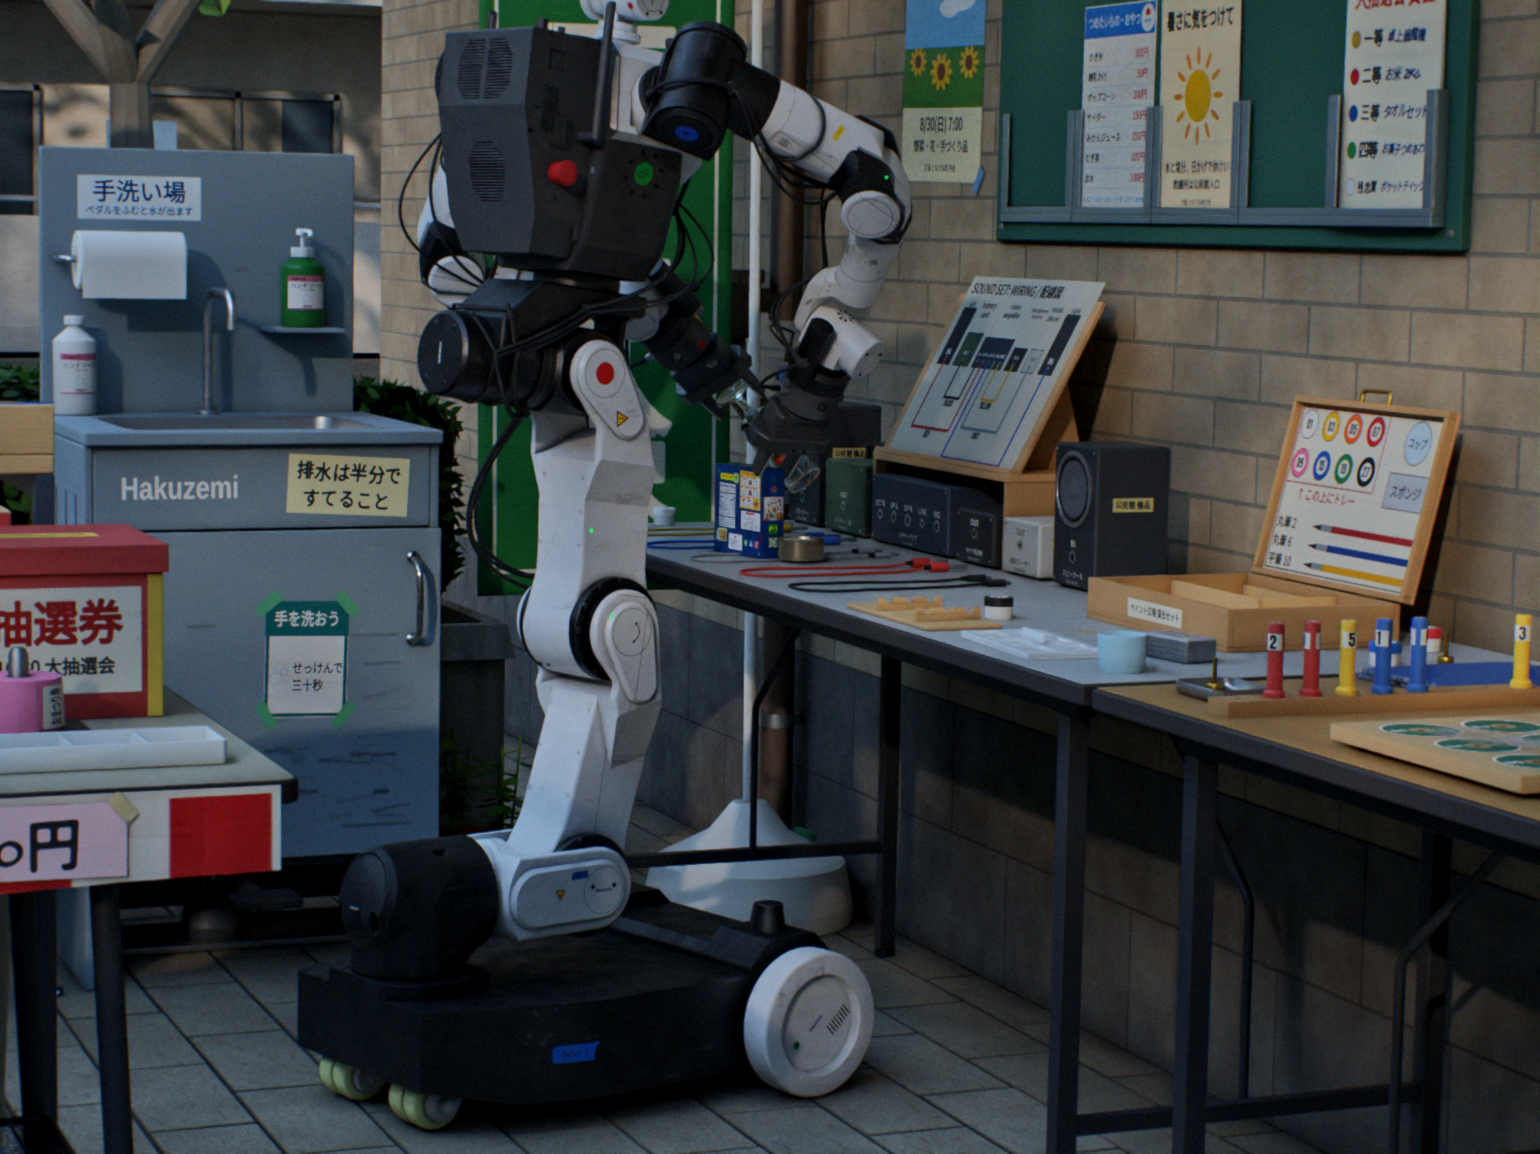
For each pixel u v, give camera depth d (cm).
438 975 413.9
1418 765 286.9
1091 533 416.8
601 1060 413.6
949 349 480.3
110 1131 270.9
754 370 531.0
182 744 273.4
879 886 514.0
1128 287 452.7
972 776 503.3
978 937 502.6
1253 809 423.6
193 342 523.6
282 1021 465.9
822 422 446.2
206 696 481.4
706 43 406.8
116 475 474.7
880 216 415.5
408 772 494.7
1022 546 435.5
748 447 532.7
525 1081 409.8
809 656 563.9
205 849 265.8
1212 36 425.4
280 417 519.3
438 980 413.1
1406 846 390.4
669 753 631.6
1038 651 353.8
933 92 511.0
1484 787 276.1
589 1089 413.2
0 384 548.3
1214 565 432.0
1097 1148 409.2
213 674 481.4
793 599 407.8
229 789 266.0
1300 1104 364.8
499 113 411.5
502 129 411.6
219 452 480.2
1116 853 459.5
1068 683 337.5
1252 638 362.7
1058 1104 352.4
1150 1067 449.7
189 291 522.4
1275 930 419.1
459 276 446.5
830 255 551.6
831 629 408.9
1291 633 364.6
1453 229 375.8
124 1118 271.0
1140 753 452.5
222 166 522.3
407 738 494.1
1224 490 429.1
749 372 468.1
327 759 489.6
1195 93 430.1
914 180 518.6
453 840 421.1
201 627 479.9
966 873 506.1
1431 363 383.1
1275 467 416.8
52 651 296.3
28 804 259.9
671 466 528.3
